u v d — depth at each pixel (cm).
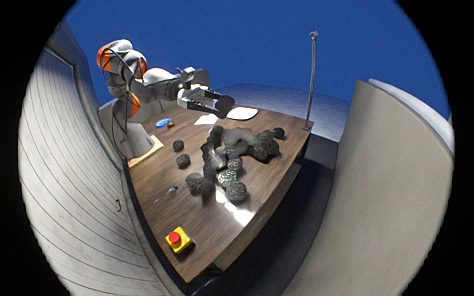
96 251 26.5
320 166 148.1
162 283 57.2
